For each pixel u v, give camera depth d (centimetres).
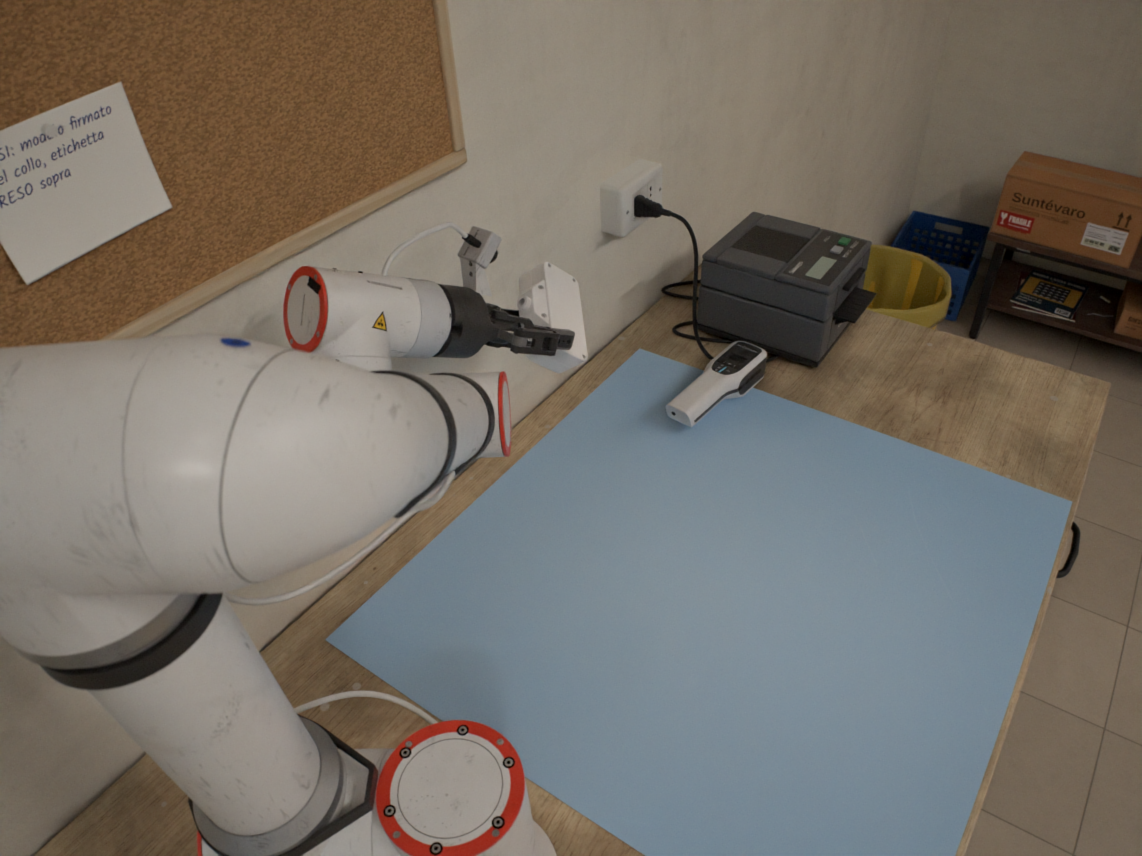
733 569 103.1
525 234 114.4
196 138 68.0
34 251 59.7
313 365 34.7
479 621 99.0
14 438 30.3
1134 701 173.1
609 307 142.3
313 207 81.1
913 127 280.2
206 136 68.7
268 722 50.8
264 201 76.1
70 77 57.6
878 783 80.4
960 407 125.2
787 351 135.1
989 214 301.6
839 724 85.8
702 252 166.7
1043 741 168.0
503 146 103.7
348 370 36.4
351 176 83.7
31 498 30.2
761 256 132.8
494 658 94.8
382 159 86.3
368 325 72.3
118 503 30.2
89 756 82.5
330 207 82.9
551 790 82.1
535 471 119.1
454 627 98.5
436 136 91.6
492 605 100.8
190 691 43.6
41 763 77.6
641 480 116.4
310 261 84.8
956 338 139.6
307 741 57.6
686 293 155.2
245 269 76.4
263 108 72.3
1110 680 177.7
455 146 94.1
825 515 109.3
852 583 100.2
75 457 30.1
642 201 126.8
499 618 99.2
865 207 261.9
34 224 59.2
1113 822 153.1
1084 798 157.6
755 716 87.2
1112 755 164.0
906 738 83.9
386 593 103.1
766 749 84.2
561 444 123.4
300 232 80.5
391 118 85.2
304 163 78.2
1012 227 252.1
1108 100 255.7
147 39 61.3
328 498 33.3
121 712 43.0
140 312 69.6
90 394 30.8
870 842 75.9
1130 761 162.5
